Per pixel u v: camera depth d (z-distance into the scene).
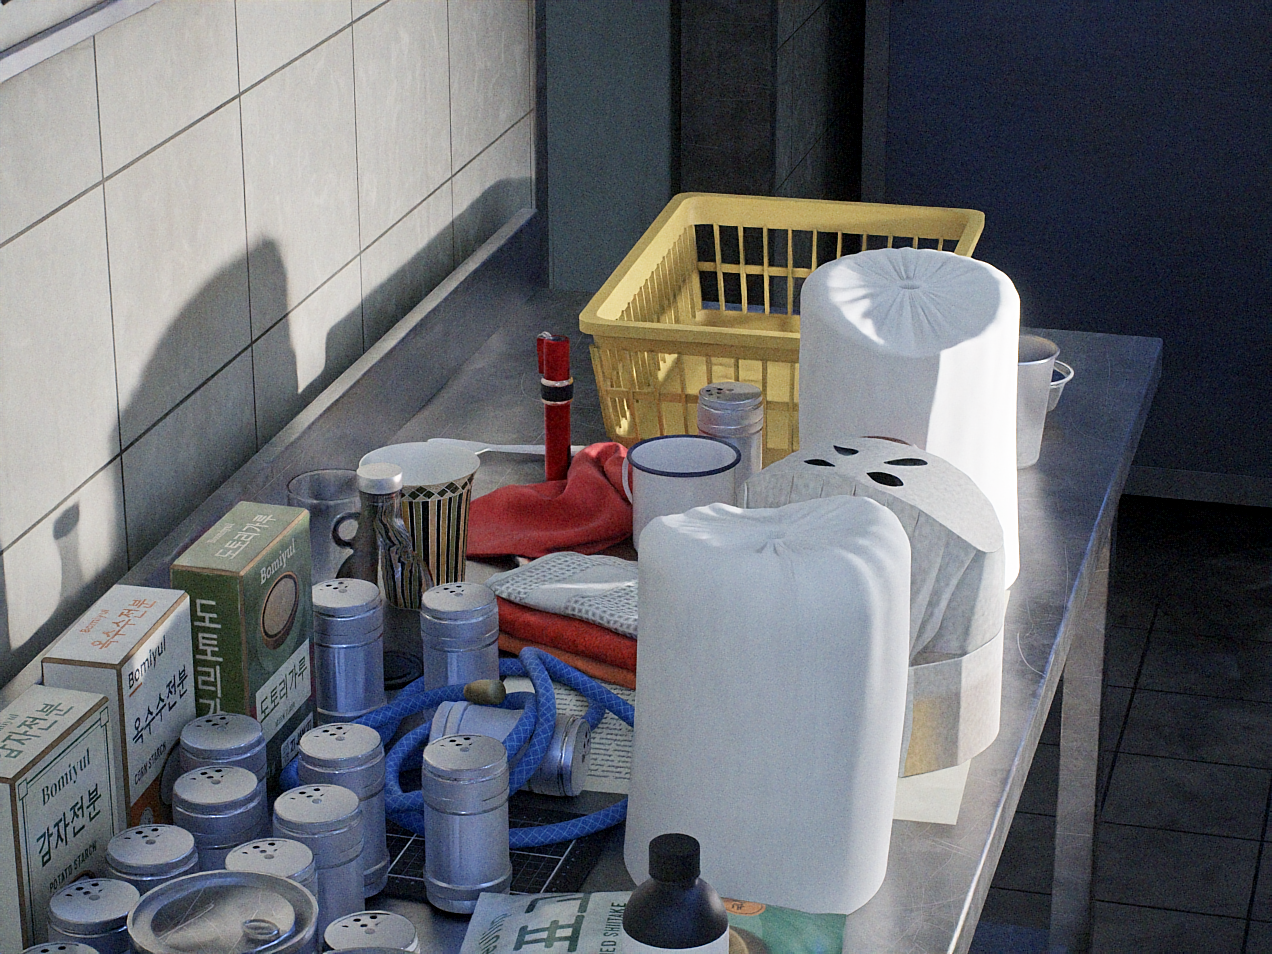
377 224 2.686
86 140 2.096
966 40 4.349
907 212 2.844
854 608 1.794
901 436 2.261
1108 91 4.321
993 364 2.273
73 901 1.696
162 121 2.217
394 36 2.684
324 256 2.565
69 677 1.823
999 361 2.278
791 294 2.886
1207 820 3.820
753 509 1.959
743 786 1.824
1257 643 4.315
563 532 2.417
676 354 2.539
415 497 2.265
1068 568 2.383
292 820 1.787
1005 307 2.285
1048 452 2.619
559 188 4.443
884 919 1.874
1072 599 2.331
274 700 2.017
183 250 2.276
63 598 2.128
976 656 2.051
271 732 2.018
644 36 4.330
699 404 2.469
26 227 2.019
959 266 2.339
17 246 2.009
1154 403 4.462
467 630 2.070
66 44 2.015
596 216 4.443
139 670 1.844
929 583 2.021
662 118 4.365
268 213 2.434
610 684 2.188
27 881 1.703
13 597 2.051
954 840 1.969
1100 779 3.021
